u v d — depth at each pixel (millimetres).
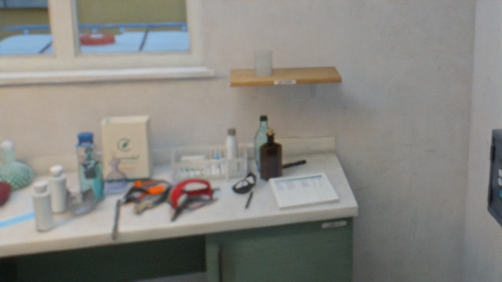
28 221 1951
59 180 1988
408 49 2687
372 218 2804
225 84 2464
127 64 2380
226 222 2016
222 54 2435
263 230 2084
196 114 2452
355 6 2569
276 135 2576
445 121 2820
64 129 2307
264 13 2455
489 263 2687
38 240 1842
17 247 1825
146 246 2439
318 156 2596
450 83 2788
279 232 2105
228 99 2480
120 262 2419
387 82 2687
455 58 2769
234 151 2366
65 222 1955
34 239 1846
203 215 2039
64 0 2264
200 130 2470
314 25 2530
